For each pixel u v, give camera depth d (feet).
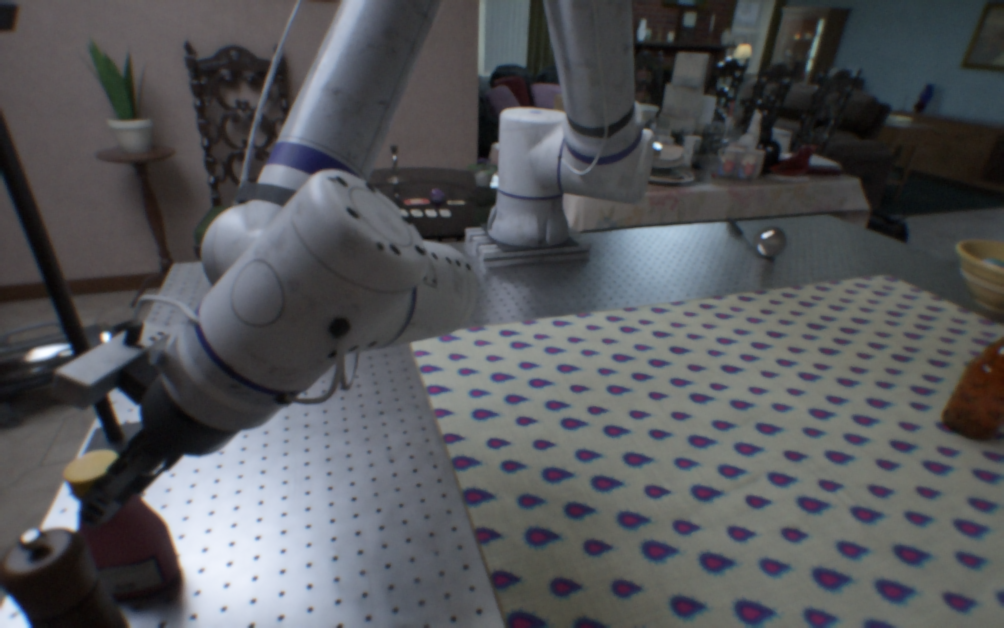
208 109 8.771
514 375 2.835
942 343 3.382
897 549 1.974
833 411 2.697
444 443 2.350
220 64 8.386
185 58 8.192
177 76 8.431
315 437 2.348
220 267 1.683
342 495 2.071
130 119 7.829
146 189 8.278
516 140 3.805
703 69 10.438
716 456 2.364
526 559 1.858
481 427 2.456
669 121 10.873
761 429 2.544
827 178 9.126
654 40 24.526
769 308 3.700
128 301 9.217
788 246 4.854
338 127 1.759
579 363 2.968
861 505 2.155
